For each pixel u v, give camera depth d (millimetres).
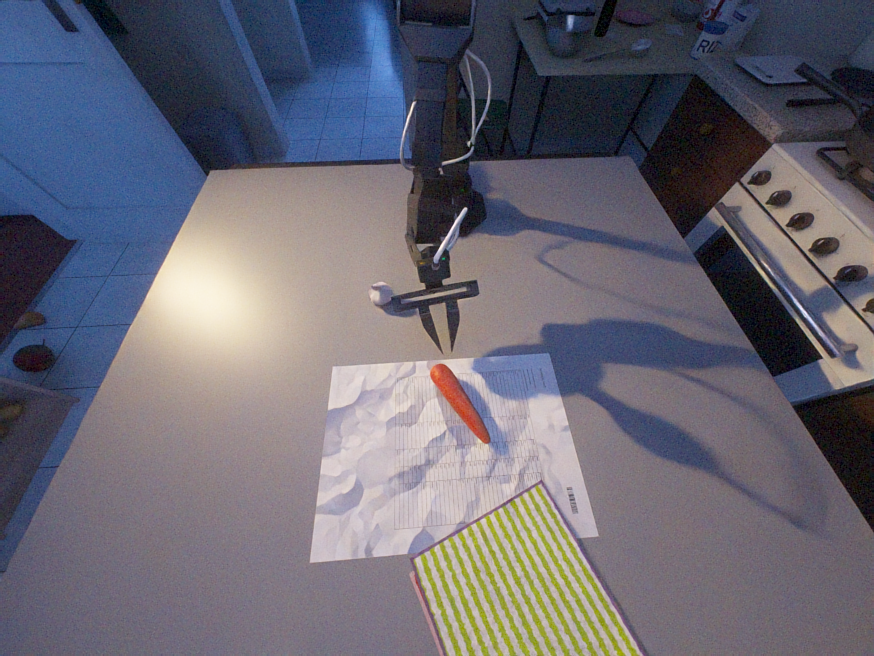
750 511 468
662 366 588
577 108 2101
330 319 634
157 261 1709
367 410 540
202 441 511
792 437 524
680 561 436
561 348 606
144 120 1219
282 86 2769
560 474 491
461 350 601
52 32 988
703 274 706
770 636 398
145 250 1749
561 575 423
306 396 551
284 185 853
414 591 417
